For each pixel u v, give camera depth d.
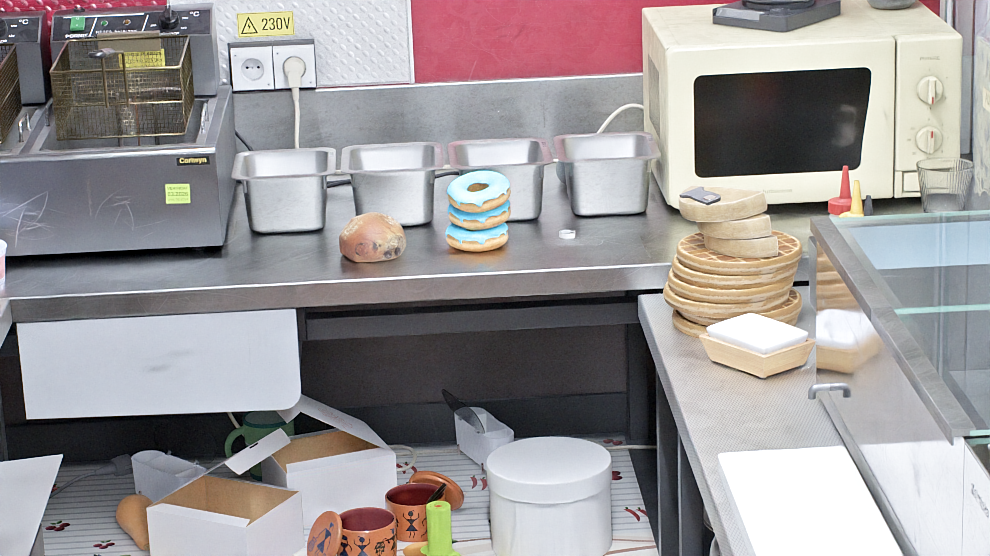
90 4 3.876
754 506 2.580
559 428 4.138
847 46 3.544
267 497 3.725
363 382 4.107
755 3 3.674
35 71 3.758
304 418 4.108
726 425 2.879
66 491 3.982
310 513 3.793
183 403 3.421
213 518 3.591
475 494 3.898
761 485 2.636
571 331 4.097
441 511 3.583
